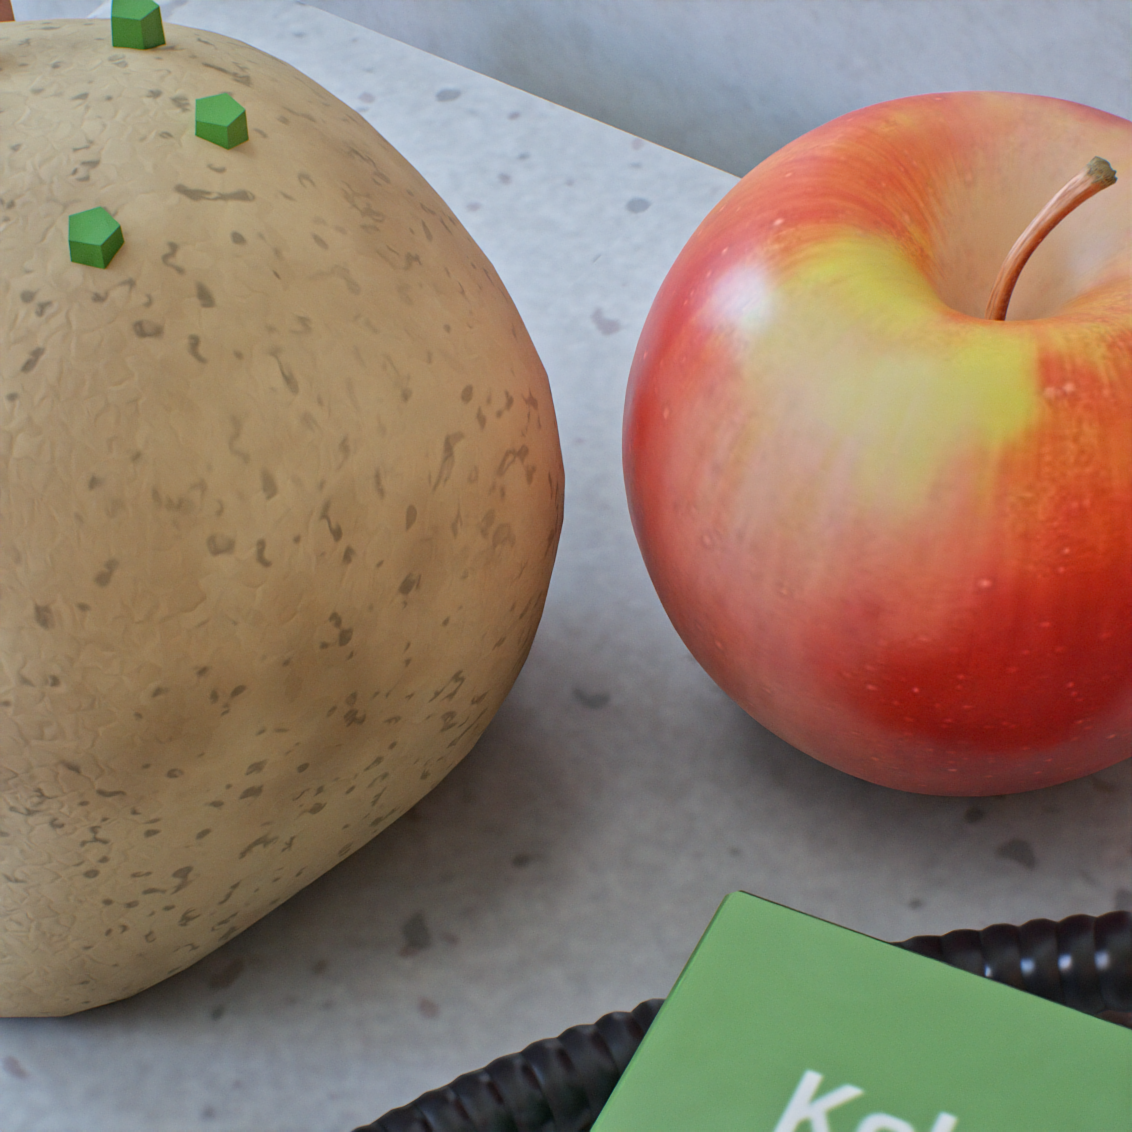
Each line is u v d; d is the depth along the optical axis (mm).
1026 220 368
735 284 358
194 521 326
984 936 365
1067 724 357
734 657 366
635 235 467
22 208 333
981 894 385
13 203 334
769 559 353
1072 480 341
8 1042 379
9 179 336
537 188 475
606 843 394
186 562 325
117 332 327
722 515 356
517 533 359
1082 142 370
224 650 330
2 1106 373
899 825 393
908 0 474
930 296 355
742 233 363
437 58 496
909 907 384
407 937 386
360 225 347
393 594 342
